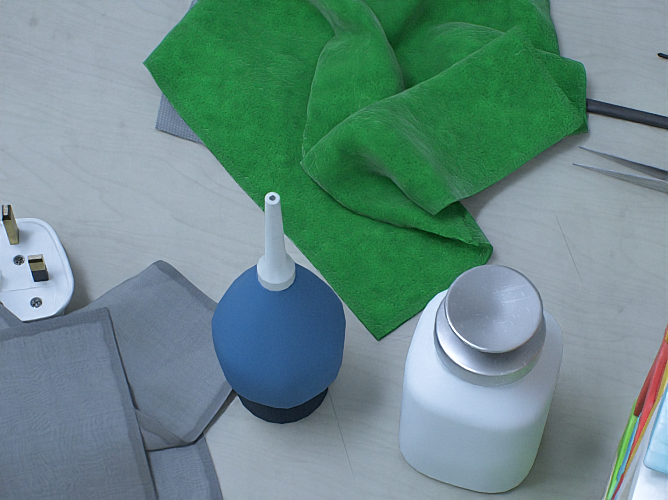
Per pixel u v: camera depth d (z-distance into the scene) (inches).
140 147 31.73
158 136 31.86
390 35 32.53
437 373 25.98
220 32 32.47
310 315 26.41
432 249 30.58
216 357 29.47
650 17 33.29
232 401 29.18
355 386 29.33
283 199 31.07
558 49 32.46
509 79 31.53
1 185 31.31
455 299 25.25
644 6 33.42
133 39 32.97
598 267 30.51
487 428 26.05
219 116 31.81
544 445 28.80
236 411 29.09
